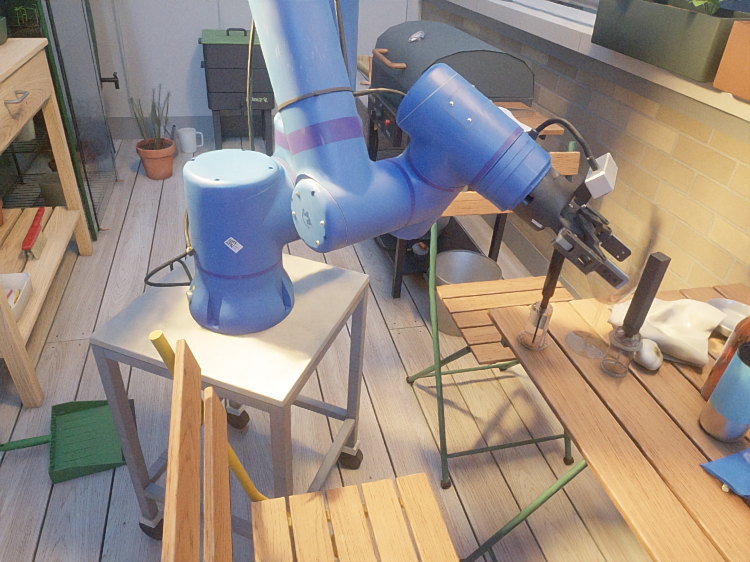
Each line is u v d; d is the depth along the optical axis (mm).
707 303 960
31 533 1266
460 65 1713
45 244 1930
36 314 1614
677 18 1360
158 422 1574
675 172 1576
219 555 565
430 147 695
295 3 634
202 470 1450
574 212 703
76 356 1775
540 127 671
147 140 2968
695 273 1535
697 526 617
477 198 1366
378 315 2079
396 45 1972
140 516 1231
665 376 832
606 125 1852
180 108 3426
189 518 518
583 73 1947
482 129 658
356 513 876
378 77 2123
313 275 1143
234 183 834
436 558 822
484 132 658
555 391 788
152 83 3303
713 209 1458
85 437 1505
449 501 1425
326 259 2391
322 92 652
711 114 1431
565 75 2053
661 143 1618
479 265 2060
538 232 2335
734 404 691
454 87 664
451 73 674
